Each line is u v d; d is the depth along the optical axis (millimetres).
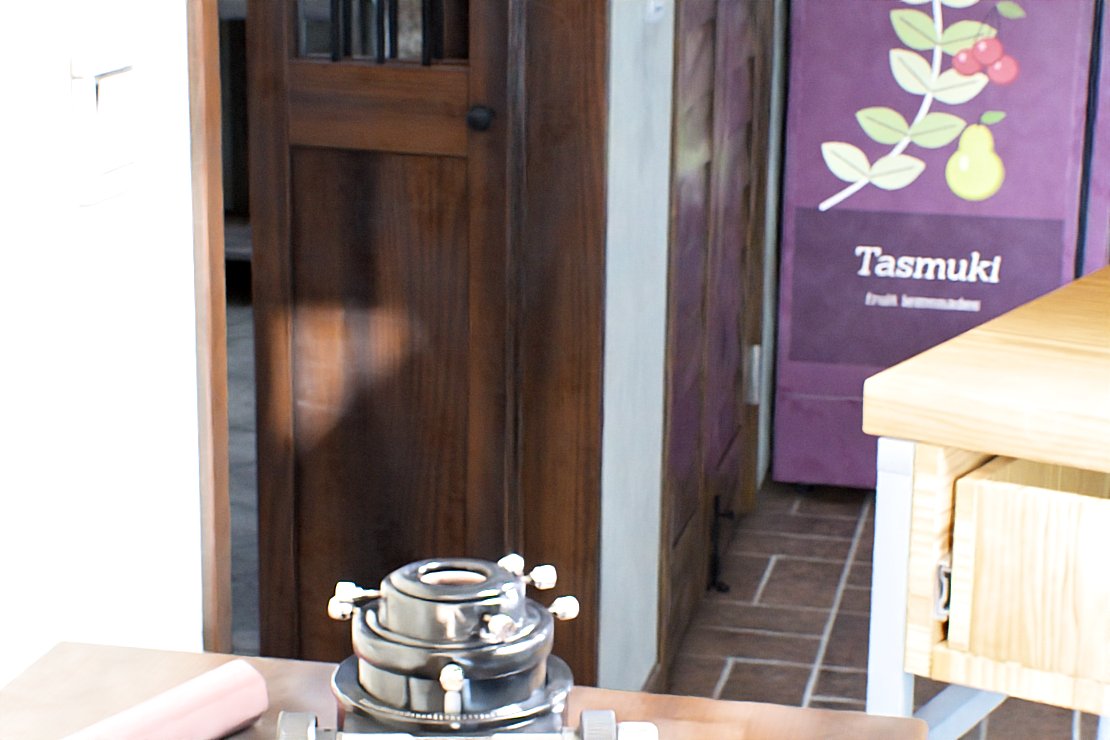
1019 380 1518
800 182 4510
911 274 4510
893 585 1533
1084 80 4359
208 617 1618
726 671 3755
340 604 1083
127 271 1450
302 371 2909
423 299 2842
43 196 1324
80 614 1415
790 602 4074
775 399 4896
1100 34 4356
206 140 1539
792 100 4476
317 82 2805
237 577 4155
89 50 1373
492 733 1042
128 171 1415
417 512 2912
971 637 1509
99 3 1383
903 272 4513
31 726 1217
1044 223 4436
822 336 4575
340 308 2875
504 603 1061
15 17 1276
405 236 2829
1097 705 1476
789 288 4566
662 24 3254
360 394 2895
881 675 1552
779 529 4469
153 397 1505
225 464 1615
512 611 1067
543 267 2910
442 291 2833
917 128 4441
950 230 4475
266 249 2874
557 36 2836
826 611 4033
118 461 1456
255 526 4436
